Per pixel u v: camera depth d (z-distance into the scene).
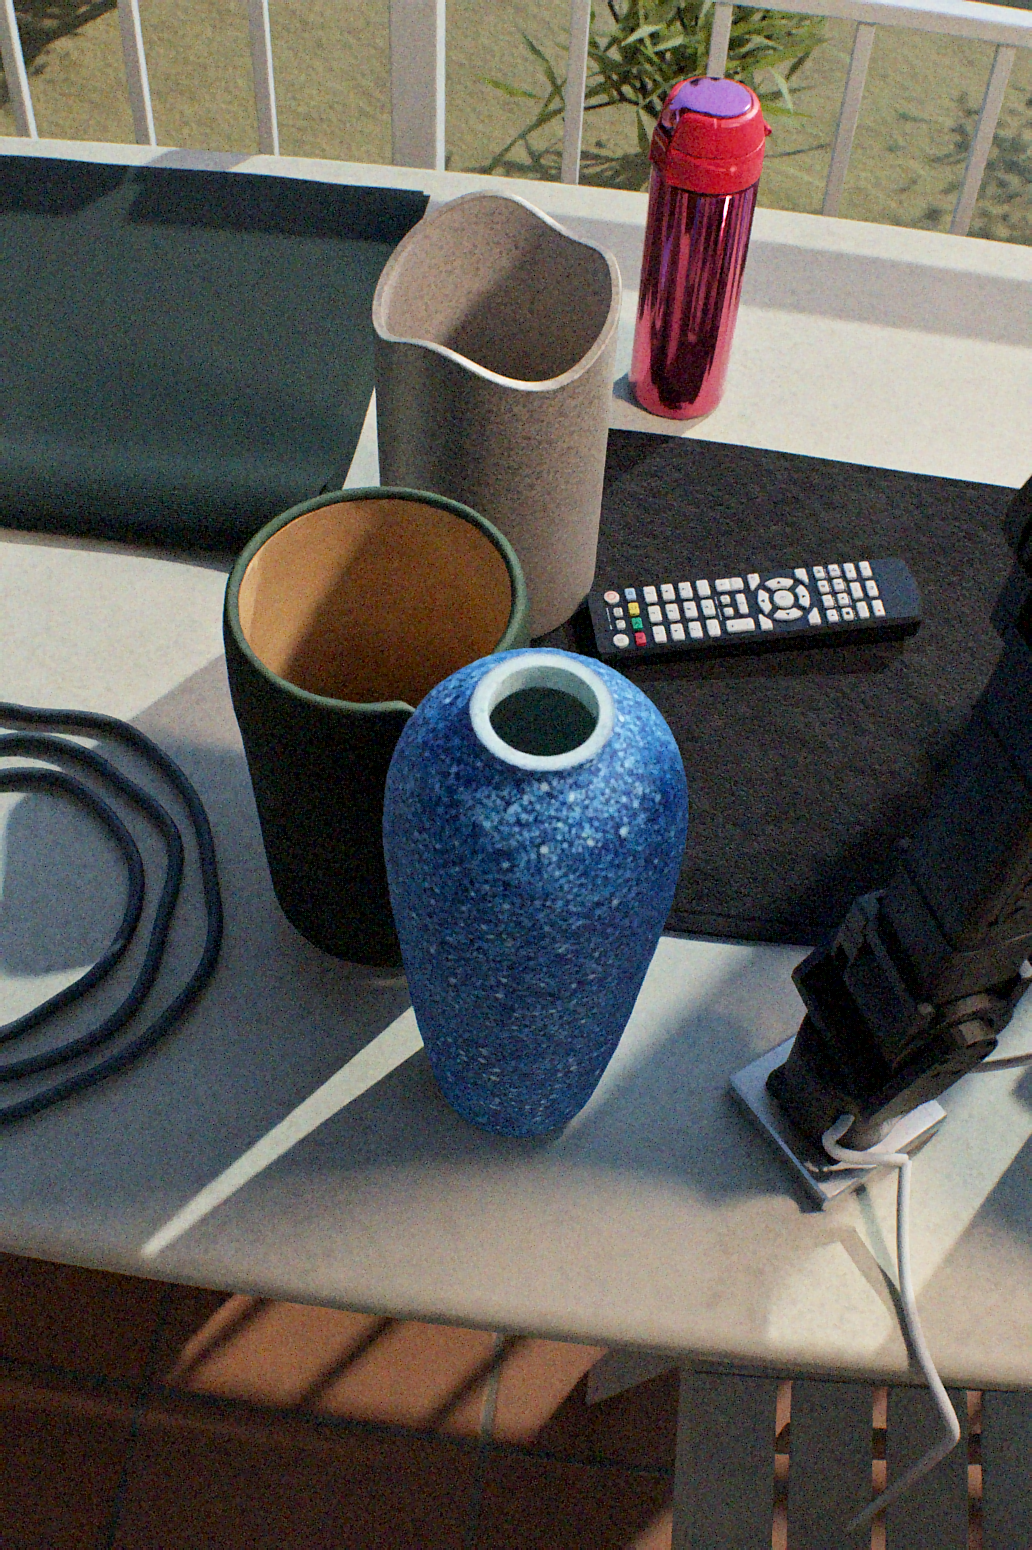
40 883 0.891
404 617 0.819
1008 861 0.611
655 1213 0.804
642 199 1.246
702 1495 0.989
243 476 1.035
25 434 1.069
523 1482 1.401
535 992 0.648
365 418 1.098
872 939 0.719
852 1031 0.783
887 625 0.988
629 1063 0.849
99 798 0.915
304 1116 0.824
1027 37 1.253
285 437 1.074
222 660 0.981
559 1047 0.702
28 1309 1.463
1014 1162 0.825
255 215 1.204
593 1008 0.677
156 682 0.970
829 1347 0.771
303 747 0.704
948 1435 0.760
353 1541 1.365
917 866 0.675
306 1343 1.462
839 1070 0.763
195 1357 1.449
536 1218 0.800
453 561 0.777
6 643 0.982
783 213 1.246
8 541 1.027
